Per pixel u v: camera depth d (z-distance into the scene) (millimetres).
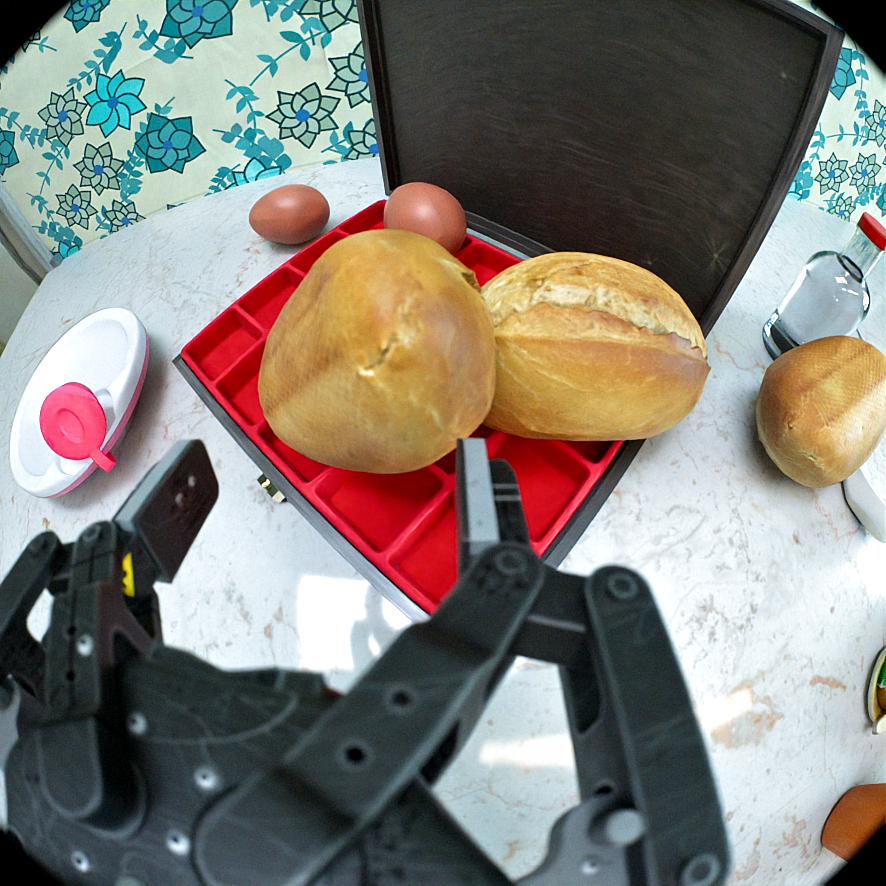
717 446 238
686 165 161
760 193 140
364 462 162
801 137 94
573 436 180
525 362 164
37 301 400
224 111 325
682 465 234
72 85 199
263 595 217
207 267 351
